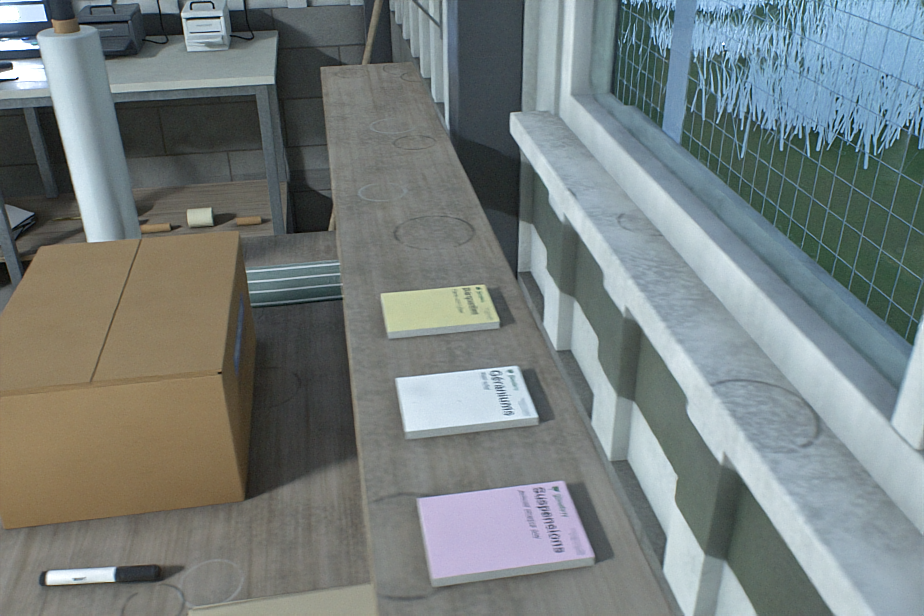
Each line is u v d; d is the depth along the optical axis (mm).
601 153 1060
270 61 3041
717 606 815
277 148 3648
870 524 527
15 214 3299
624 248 861
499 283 892
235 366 1156
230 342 1130
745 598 753
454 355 776
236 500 1127
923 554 505
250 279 1662
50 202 3546
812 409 628
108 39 3111
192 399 1040
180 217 3401
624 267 826
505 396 708
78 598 992
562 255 1178
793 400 638
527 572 552
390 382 740
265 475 1175
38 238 3246
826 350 618
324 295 1605
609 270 863
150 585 1009
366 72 1616
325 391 1343
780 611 691
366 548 1057
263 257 1749
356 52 3595
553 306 1247
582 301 1175
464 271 916
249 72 2916
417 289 883
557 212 1176
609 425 1030
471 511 592
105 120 1445
